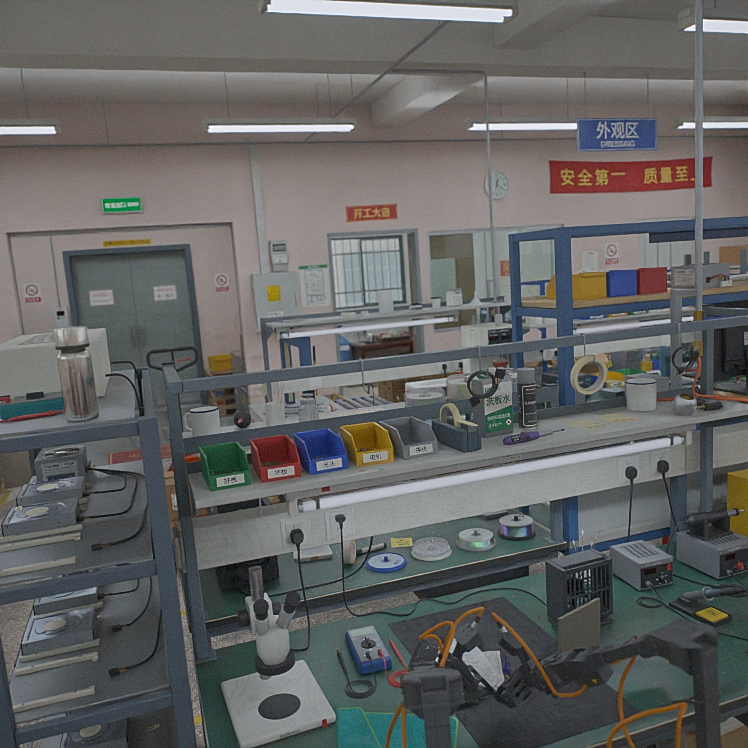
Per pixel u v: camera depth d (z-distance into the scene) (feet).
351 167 23.193
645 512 8.364
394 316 14.966
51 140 20.260
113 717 5.112
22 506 6.123
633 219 27.001
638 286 8.211
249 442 6.612
